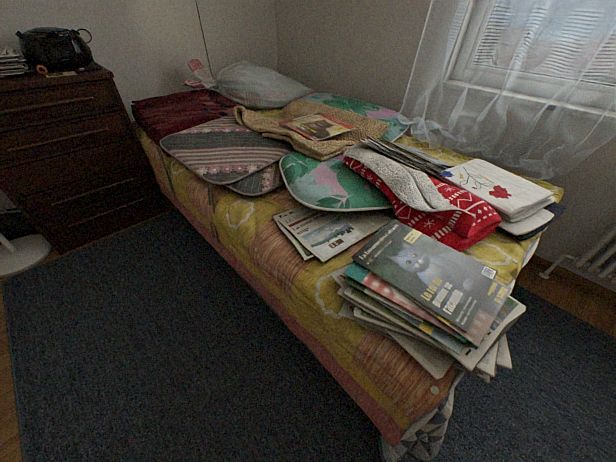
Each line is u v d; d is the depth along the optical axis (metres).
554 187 1.110
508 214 0.846
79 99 1.172
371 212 0.930
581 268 1.348
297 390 0.989
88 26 1.399
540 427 0.920
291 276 0.778
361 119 1.377
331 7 1.682
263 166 1.063
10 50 1.147
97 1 1.377
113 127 1.341
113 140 1.370
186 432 0.887
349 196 0.868
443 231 0.776
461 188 0.972
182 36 1.702
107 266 1.408
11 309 1.209
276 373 1.031
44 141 1.164
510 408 0.961
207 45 1.825
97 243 1.533
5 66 1.079
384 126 1.323
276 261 0.810
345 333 0.666
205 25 1.759
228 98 1.800
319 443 0.874
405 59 1.504
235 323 1.183
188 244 1.544
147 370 1.029
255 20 1.960
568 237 1.329
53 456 0.834
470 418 0.935
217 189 1.049
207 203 1.041
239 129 1.241
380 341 0.614
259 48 2.084
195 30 1.734
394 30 1.478
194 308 1.234
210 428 0.897
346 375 0.736
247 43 2.003
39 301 1.243
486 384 1.019
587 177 1.179
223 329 1.161
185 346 1.101
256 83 1.650
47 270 1.379
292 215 0.906
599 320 1.241
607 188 1.149
